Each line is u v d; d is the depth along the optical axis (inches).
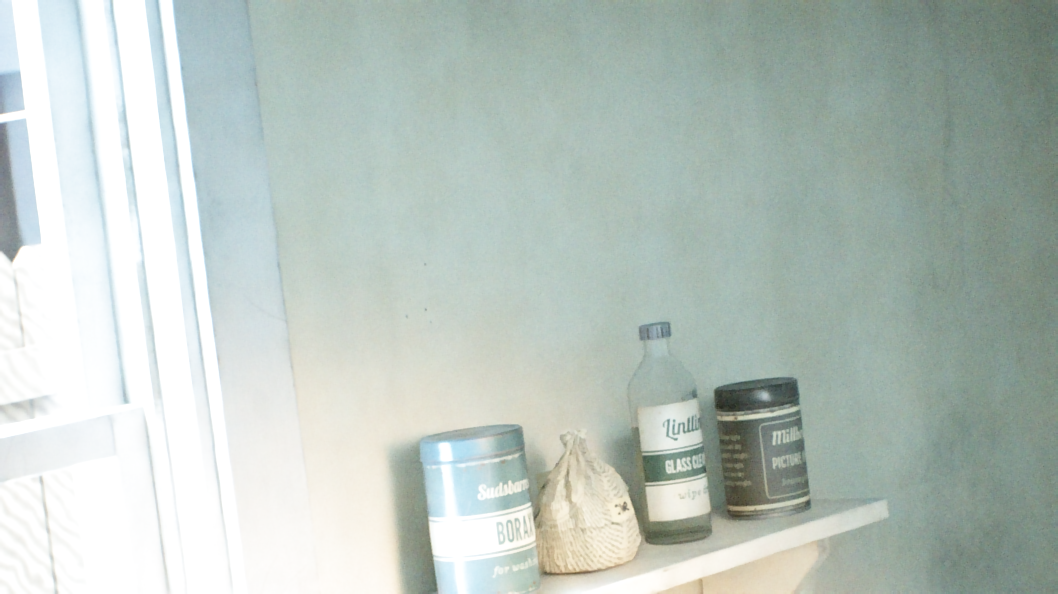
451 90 115.10
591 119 121.04
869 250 134.78
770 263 129.50
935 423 138.44
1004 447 142.61
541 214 118.82
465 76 115.67
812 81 131.80
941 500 138.75
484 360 116.39
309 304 109.60
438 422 114.51
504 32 117.30
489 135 116.65
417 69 113.75
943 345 138.96
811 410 131.55
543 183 118.92
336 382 110.59
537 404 118.59
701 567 113.86
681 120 125.19
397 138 112.95
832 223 132.78
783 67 130.29
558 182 119.56
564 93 119.85
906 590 136.68
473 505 108.52
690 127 125.61
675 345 124.80
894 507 136.04
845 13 133.64
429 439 110.08
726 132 127.36
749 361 128.39
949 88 139.54
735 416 121.15
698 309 125.91
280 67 108.56
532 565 109.88
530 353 118.31
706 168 126.37
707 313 126.35
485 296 116.45
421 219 113.88
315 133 109.84
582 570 113.34
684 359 125.22
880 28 135.58
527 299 118.20
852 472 133.72
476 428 111.72
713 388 126.60
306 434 109.47
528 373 118.22
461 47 115.52
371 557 111.86
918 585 137.37
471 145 115.91
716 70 126.91
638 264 123.11
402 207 113.14
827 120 132.58
